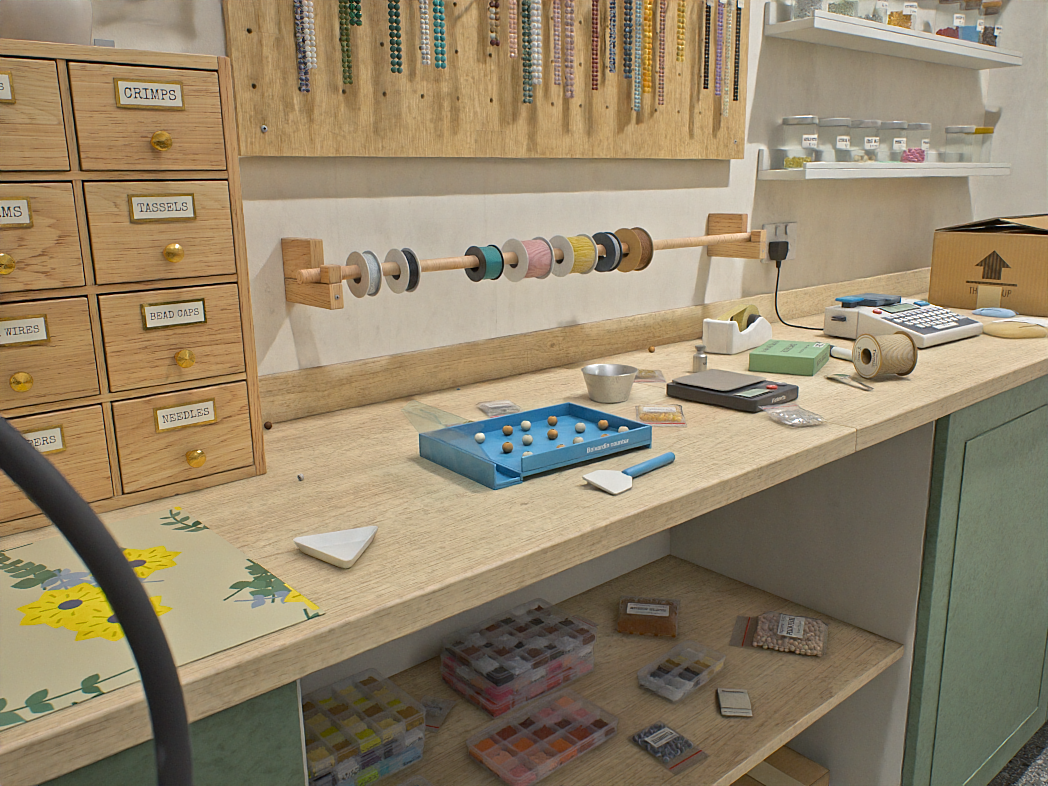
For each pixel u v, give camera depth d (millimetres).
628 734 1120
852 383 1227
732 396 1094
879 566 1333
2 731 469
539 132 1263
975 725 1497
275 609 597
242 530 740
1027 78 2181
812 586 1430
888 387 1200
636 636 1361
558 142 1290
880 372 1235
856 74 1836
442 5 1070
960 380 1233
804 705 1174
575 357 1401
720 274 1642
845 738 1430
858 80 1845
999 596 1469
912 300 1644
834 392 1178
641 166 1452
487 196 1253
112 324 763
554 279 1365
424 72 1121
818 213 1828
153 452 805
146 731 504
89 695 499
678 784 1025
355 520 757
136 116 748
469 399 1178
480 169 1237
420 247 1192
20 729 470
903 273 2085
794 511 1433
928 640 1297
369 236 1137
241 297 836
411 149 1127
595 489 822
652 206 1486
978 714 1498
